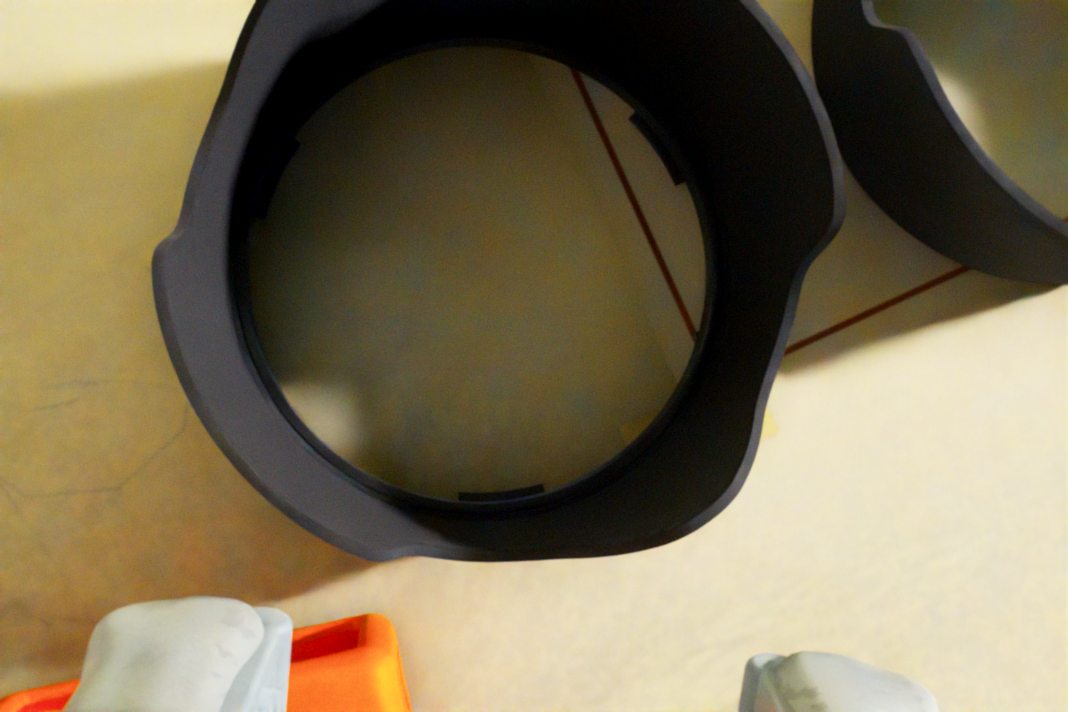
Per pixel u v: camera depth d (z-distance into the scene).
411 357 0.293
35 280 0.287
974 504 0.302
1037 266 0.268
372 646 0.247
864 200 0.302
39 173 0.287
